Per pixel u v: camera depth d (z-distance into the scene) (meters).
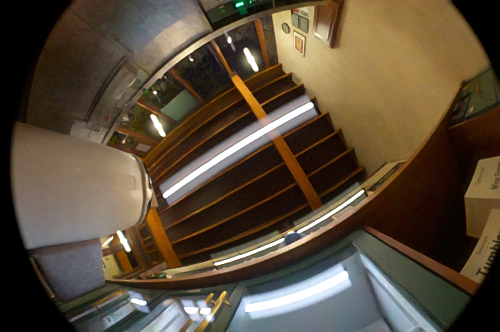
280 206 3.475
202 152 4.124
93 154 0.282
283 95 3.649
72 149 0.186
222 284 0.364
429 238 0.233
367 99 1.737
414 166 0.302
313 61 2.379
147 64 0.541
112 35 0.221
